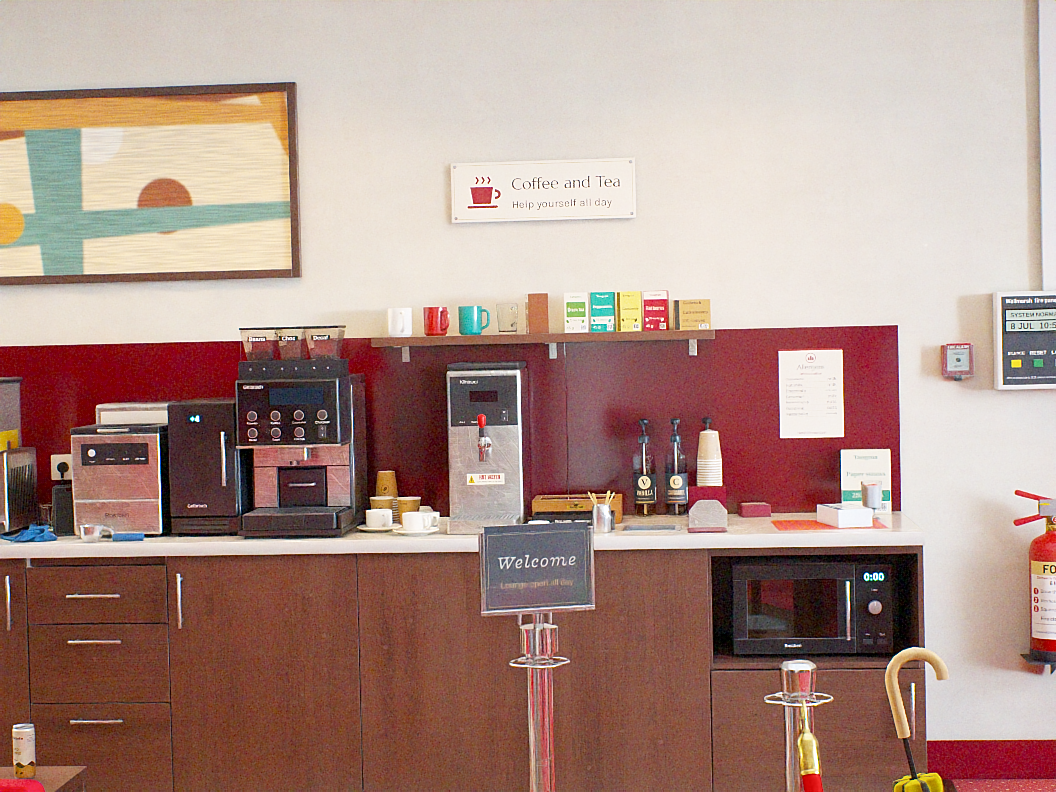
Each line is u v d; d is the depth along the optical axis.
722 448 6.460
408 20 6.503
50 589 6.041
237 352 6.585
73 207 6.609
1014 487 6.392
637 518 6.388
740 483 6.459
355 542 5.924
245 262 6.566
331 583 5.966
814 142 6.406
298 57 6.539
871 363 6.409
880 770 5.846
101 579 6.026
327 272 6.558
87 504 6.149
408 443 6.548
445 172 6.512
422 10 6.498
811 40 6.394
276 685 5.992
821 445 6.432
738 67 6.418
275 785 6.004
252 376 6.062
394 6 6.506
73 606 6.036
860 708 5.844
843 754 5.853
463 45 6.491
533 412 6.509
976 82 6.355
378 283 6.544
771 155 6.419
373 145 6.529
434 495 6.547
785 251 6.427
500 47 6.481
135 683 6.029
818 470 6.436
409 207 6.526
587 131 6.467
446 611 5.939
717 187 6.438
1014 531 6.398
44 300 6.643
